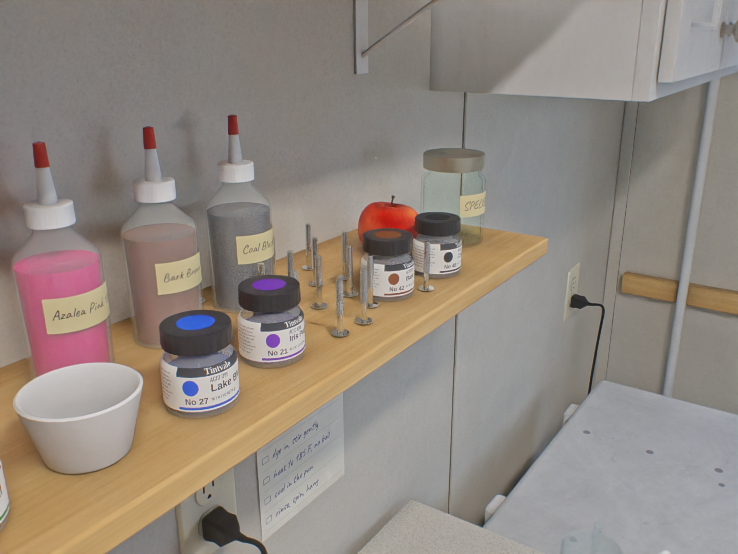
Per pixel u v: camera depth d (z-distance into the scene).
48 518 0.356
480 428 1.328
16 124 0.493
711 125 1.588
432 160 0.764
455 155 0.767
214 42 0.626
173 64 0.594
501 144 1.171
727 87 1.594
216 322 0.449
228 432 0.431
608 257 1.851
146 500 0.375
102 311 0.479
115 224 0.576
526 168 1.281
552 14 0.830
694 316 1.773
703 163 1.616
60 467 0.387
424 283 0.658
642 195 1.764
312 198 0.782
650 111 1.700
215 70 0.633
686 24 0.800
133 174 0.581
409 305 0.625
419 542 0.994
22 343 0.527
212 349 0.435
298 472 0.855
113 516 0.359
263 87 0.687
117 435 0.390
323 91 0.764
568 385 1.771
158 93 0.587
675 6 0.775
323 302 0.627
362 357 0.530
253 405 0.462
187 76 0.609
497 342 1.319
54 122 0.516
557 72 0.845
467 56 0.903
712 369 1.784
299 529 0.882
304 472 0.866
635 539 1.071
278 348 0.505
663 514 1.126
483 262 0.737
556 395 1.700
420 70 0.920
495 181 1.179
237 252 0.588
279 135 0.719
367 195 0.871
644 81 0.793
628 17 0.784
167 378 0.441
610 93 0.817
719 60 1.010
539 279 1.448
